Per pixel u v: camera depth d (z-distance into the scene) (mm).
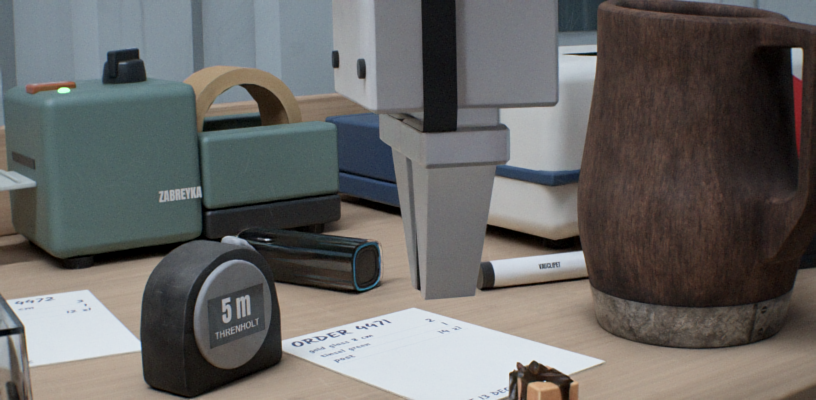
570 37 1337
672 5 670
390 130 390
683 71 584
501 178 860
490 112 347
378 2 333
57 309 713
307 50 1175
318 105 1097
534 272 747
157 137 837
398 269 803
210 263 558
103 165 817
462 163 350
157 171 840
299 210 908
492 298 723
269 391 565
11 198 898
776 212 579
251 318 579
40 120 796
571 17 1331
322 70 1188
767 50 582
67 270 820
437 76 340
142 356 565
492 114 347
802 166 563
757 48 579
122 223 832
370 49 336
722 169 586
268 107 958
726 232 584
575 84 814
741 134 586
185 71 1103
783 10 1139
